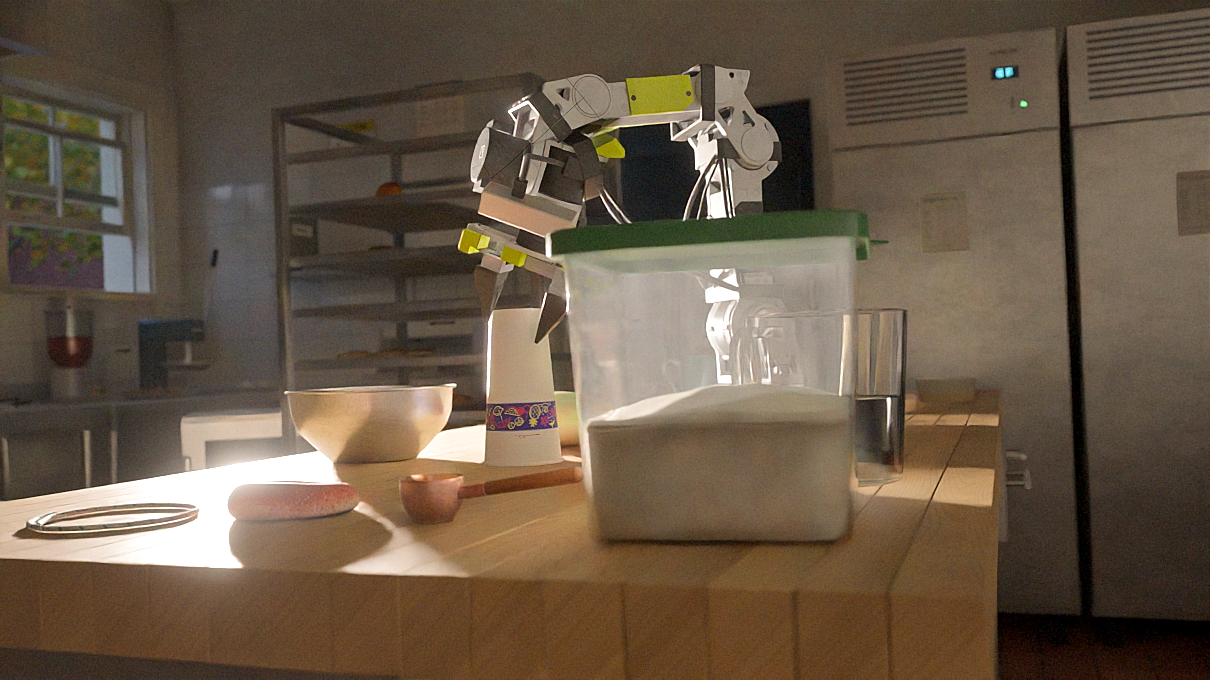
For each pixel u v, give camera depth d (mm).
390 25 5280
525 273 5022
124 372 5332
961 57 3582
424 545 665
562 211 995
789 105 4633
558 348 4942
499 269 1134
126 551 685
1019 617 3923
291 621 603
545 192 1104
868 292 3669
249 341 5574
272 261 5524
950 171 3576
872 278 3664
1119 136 3397
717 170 1188
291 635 603
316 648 597
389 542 681
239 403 5595
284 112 2535
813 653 500
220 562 633
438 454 1323
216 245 5649
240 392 5308
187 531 762
